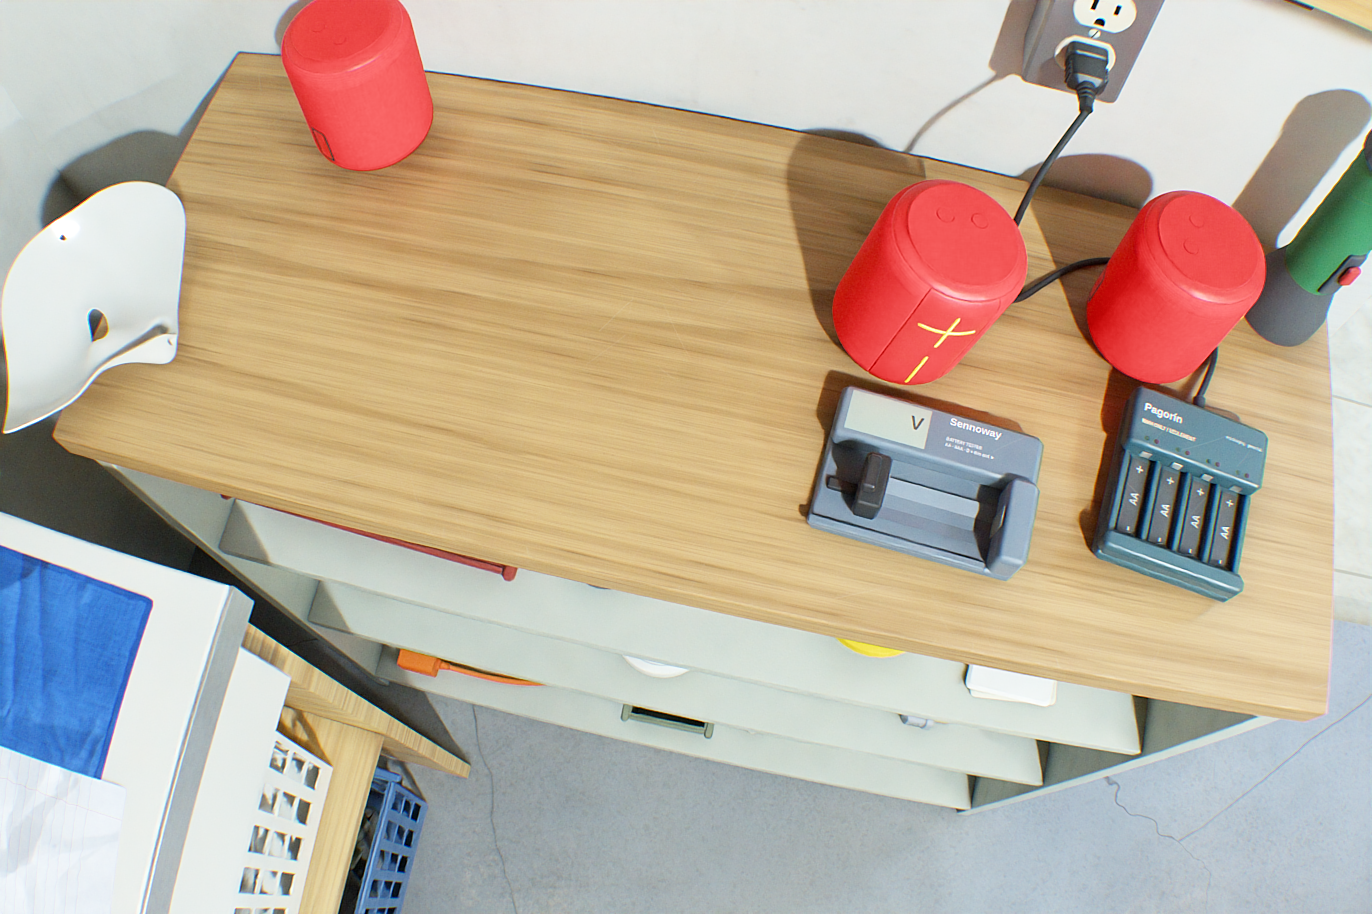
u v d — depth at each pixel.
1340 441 1.579
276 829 0.833
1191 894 1.315
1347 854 1.324
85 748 0.514
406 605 1.101
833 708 1.066
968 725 0.824
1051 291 0.675
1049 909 1.314
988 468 0.602
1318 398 0.649
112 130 0.902
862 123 0.713
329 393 0.641
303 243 0.683
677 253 0.681
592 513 0.614
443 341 0.655
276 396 0.640
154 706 0.526
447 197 0.696
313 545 0.864
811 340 0.658
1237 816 1.355
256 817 0.780
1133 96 0.622
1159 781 1.378
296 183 0.702
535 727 1.406
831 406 0.642
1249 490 0.599
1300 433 0.639
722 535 0.610
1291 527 0.614
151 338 0.648
